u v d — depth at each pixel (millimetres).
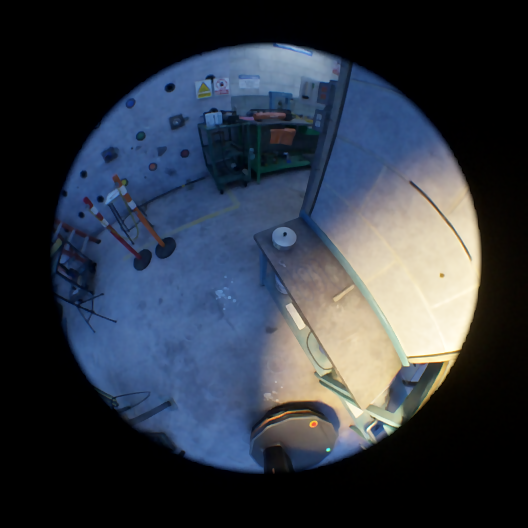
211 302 1111
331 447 355
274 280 1056
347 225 497
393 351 403
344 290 532
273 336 1001
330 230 596
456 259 159
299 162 1973
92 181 918
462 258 141
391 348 411
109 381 571
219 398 734
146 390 655
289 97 1250
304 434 444
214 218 1566
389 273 389
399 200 274
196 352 904
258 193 1808
